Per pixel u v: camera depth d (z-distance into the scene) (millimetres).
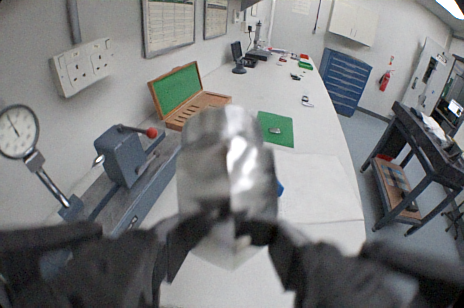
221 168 63
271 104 703
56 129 270
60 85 232
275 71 1093
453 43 1103
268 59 1366
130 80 450
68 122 297
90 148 379
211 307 209
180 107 635
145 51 448
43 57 189
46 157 257
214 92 749
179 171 71
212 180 63
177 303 208
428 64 1609
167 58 577
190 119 79
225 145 65
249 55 1285
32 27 138
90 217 246
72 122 308
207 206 63
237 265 70
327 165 457
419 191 766
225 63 1137
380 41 2034
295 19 2430
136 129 256
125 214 259
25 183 209
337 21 1992
